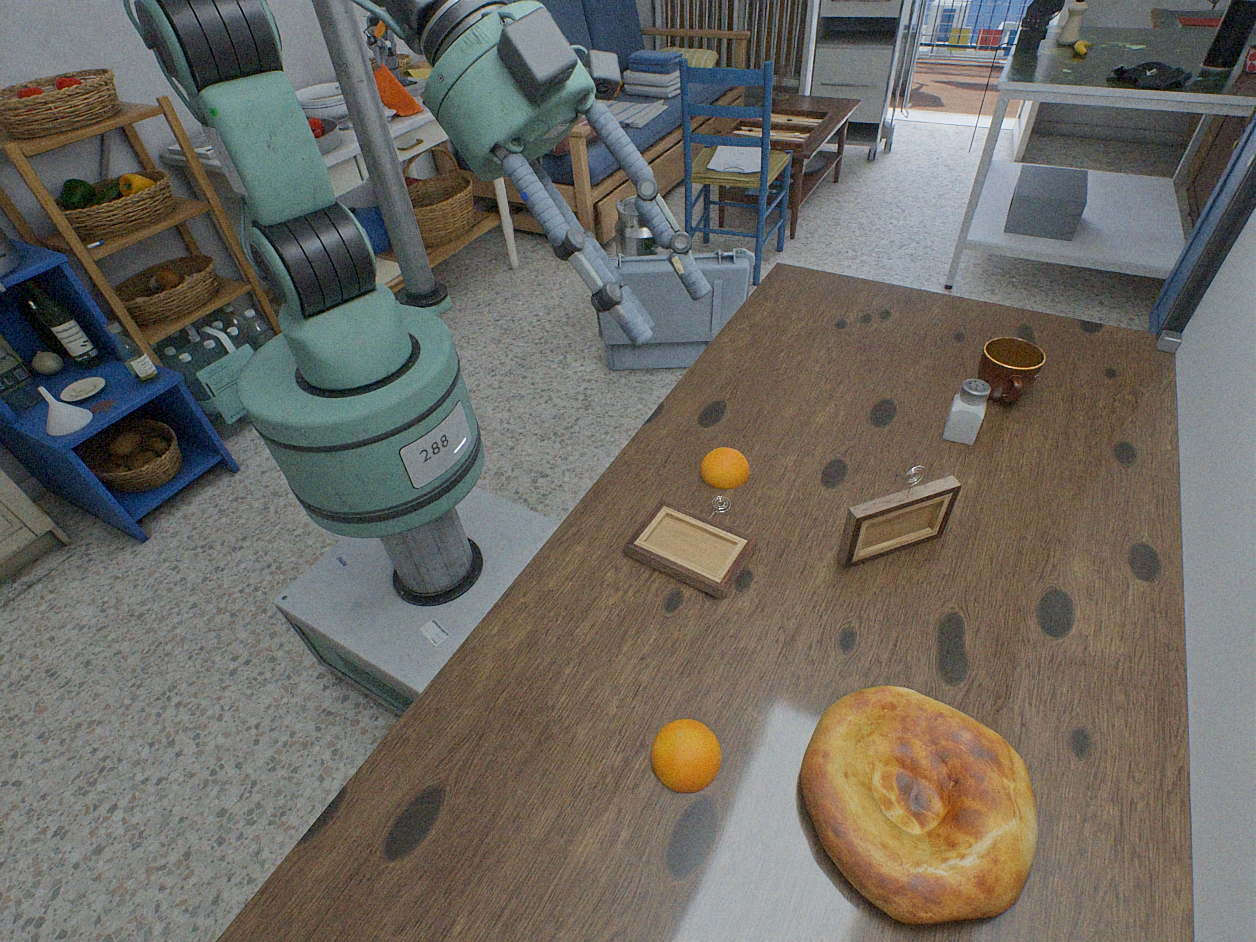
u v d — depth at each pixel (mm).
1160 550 860
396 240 1111
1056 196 2536
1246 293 932
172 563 1940
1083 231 2645
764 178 2619
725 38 4510
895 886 568
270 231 852
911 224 3293
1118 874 600
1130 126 3915
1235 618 673
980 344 1220
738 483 984
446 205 2741
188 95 797
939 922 582
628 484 1006
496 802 679
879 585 846
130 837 1385
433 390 1028
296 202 858
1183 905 580
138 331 2051
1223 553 745
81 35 1955
